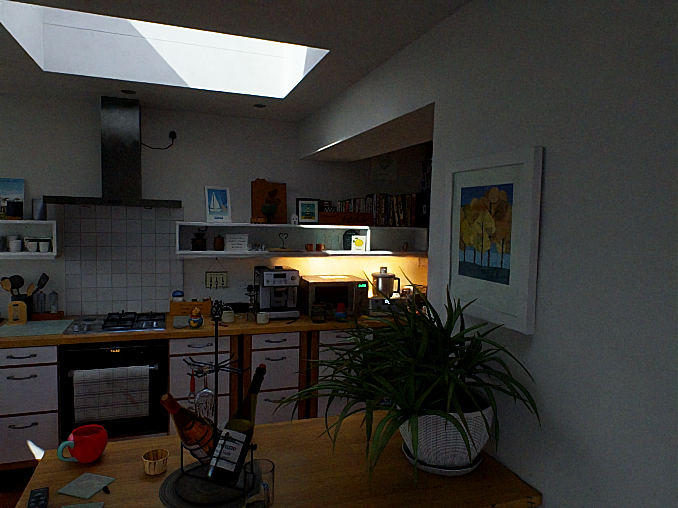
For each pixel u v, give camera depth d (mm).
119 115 3122
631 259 1055
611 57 1103
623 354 1074
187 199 3542
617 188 1088
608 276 1111
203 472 1358
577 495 1196
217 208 3479
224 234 3646
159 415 2991
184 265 3575
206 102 3191
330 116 3036
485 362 1544
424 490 1304
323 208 3757
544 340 1301
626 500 1067
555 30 1263
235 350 3118
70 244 3300
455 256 1666
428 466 1414
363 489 1301
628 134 1062
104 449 1430
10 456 2734
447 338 1353
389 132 2517
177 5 1716
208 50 2840
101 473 1344
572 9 1210
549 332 1284
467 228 1595
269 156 3721
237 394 3148
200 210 3580
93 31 2630
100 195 3345
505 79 1452
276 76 2988
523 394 1378
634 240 1048
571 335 1213
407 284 4217
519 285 1350
